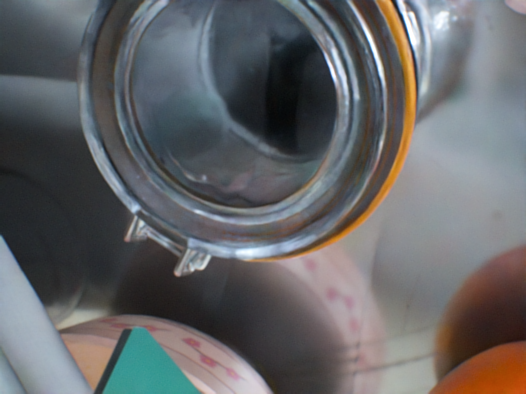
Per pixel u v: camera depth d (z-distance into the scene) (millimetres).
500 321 253
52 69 275
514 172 238
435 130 241
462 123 238
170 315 291
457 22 230
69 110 278
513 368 213
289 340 279
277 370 284
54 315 307
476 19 228
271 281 274
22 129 286
